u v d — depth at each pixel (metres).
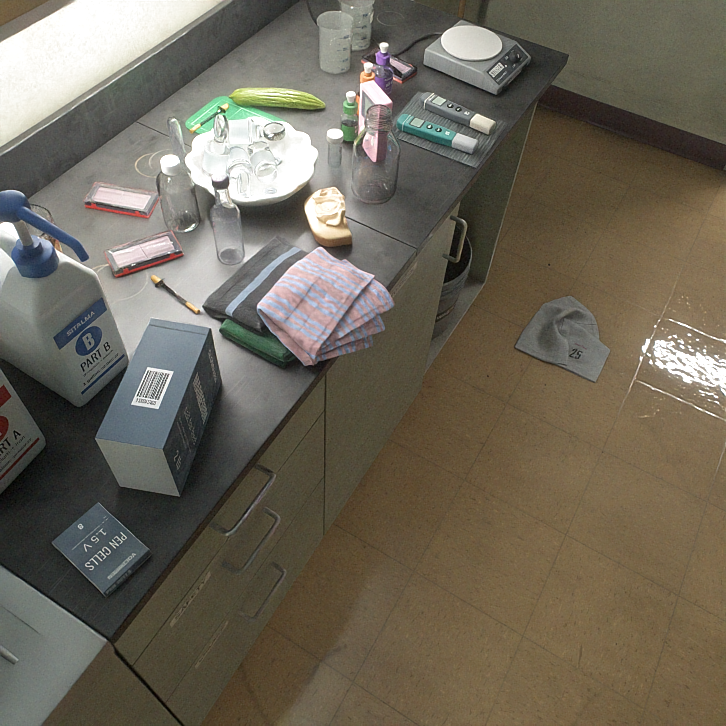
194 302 1.129
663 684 1.678
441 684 1.647
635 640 1.733
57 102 1.241
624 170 2.830
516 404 2.127
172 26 1.405
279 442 1.101
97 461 0.953
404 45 1.620
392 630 1.713
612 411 2.131
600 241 2.576
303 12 1.680
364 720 1.594
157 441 0.830
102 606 0.841
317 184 1.317
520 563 1.831
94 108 1.292
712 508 1.958
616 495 1.964
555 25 2.810
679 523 1.925
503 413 2.105
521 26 2.882
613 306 2.388
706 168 2.863
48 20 1.156
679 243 2.591
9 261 0.885
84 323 0.906
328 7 1.701
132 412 0.852
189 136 1.380
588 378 2.194
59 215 1.229
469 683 1.652
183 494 0.931
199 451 0.970
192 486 0.938
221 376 1.046
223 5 1.485
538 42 2.891
